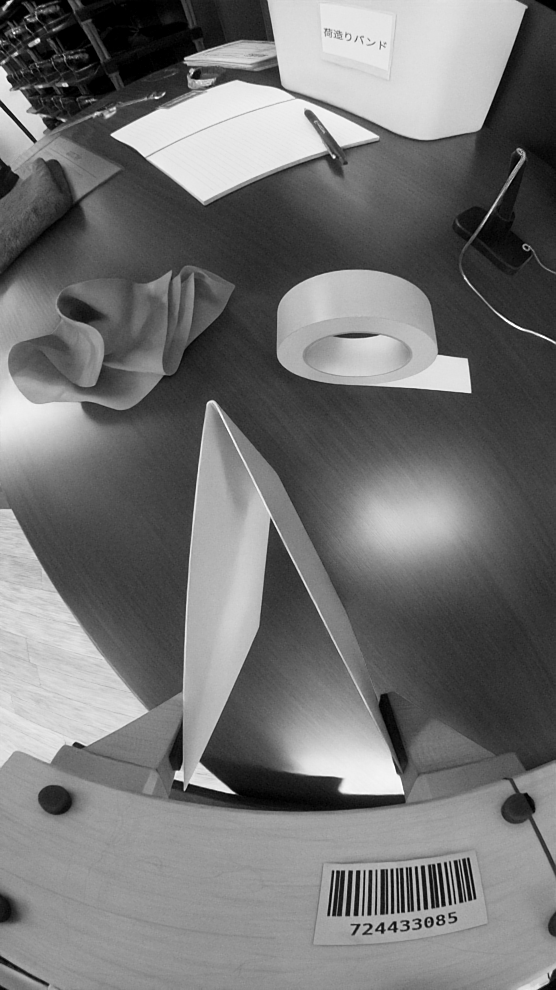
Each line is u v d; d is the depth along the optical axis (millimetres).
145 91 275
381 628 213
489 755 58
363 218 226
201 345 233
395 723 81
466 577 209
